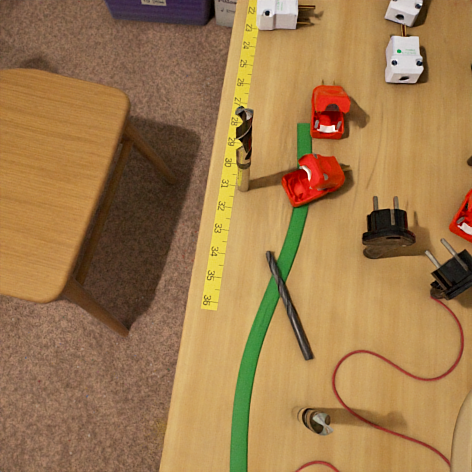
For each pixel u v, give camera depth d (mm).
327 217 512
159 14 1629
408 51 541
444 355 471
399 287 490
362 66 566
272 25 572
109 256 1436
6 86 1078
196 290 491
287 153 534
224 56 1633
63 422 1304
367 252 487
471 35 577
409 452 446
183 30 1665
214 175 527
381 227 432
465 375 465
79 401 1319
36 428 1300
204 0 1550
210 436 451
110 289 1407
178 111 1574
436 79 560
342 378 465
